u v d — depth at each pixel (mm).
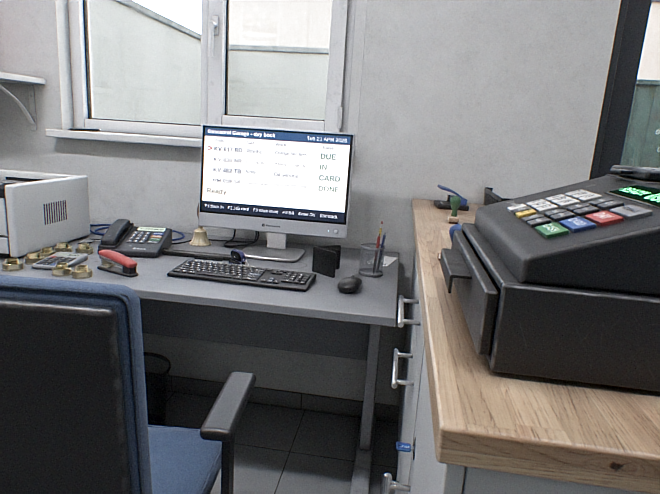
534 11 1756
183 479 1063
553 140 1836
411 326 1675
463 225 831
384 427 2111
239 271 1541
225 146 1773
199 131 2104
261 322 1989
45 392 680
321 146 1725
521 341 503
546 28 1762
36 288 666
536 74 1798
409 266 2017
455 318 676
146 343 2273
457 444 422
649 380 492
